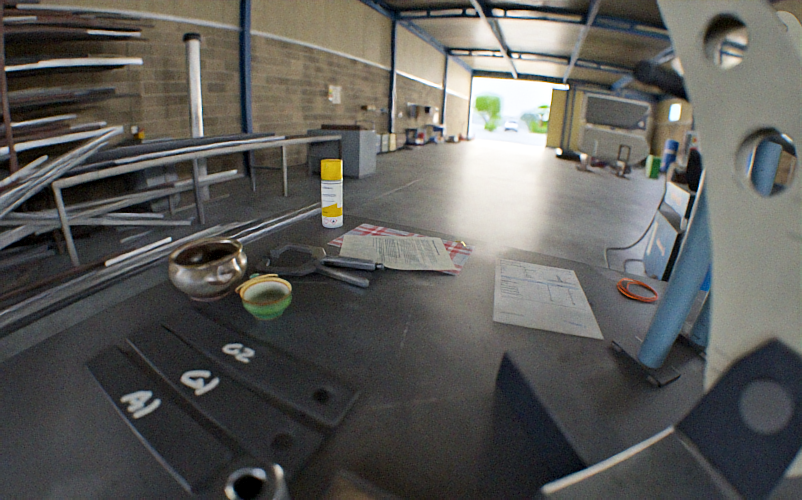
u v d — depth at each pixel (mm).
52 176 1859
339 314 566
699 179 1727
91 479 230
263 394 386
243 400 364
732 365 179
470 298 626
